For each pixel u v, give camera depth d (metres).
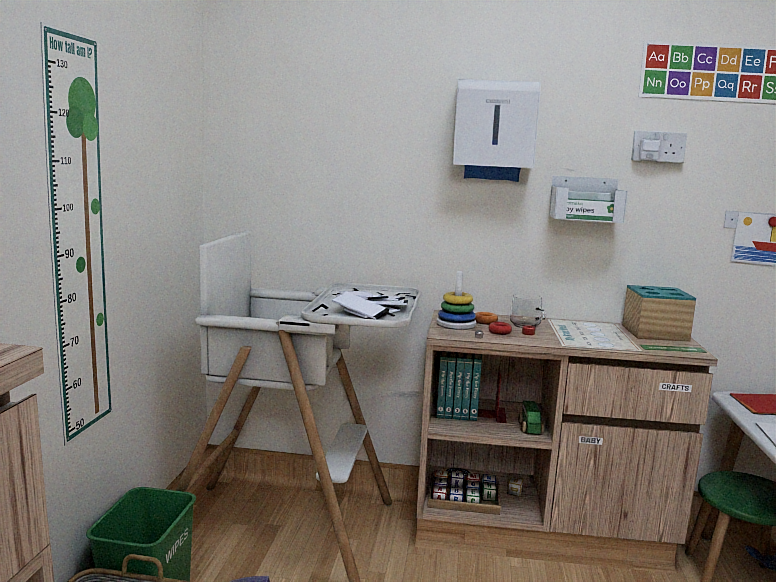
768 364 1.954
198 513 2.030
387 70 1.937
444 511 1.872
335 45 1.943
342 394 2.160
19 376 0.647
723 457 1.916
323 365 1.615
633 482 1.754
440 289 2.046
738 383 1.978
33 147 1.253
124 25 1.544
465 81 1.803
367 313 1.595
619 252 1.950
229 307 1.785
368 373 2.133
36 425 0.694
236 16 1.965
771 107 1.813
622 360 1.728
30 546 0.693
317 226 2.060
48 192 1.307
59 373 1.386
